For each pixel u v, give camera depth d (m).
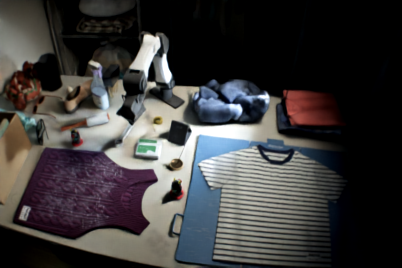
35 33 1.945
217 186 1.266
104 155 1.359
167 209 1.204
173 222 1.140
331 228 1.134
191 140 1.450
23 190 1.225
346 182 1.279
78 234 1.095
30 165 1.320
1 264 1.737
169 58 3.095
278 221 1.157
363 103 3.022
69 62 2.535
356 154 2.542
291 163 1.351
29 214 1.132
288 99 1.536
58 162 1.321
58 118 1.531
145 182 1.279
